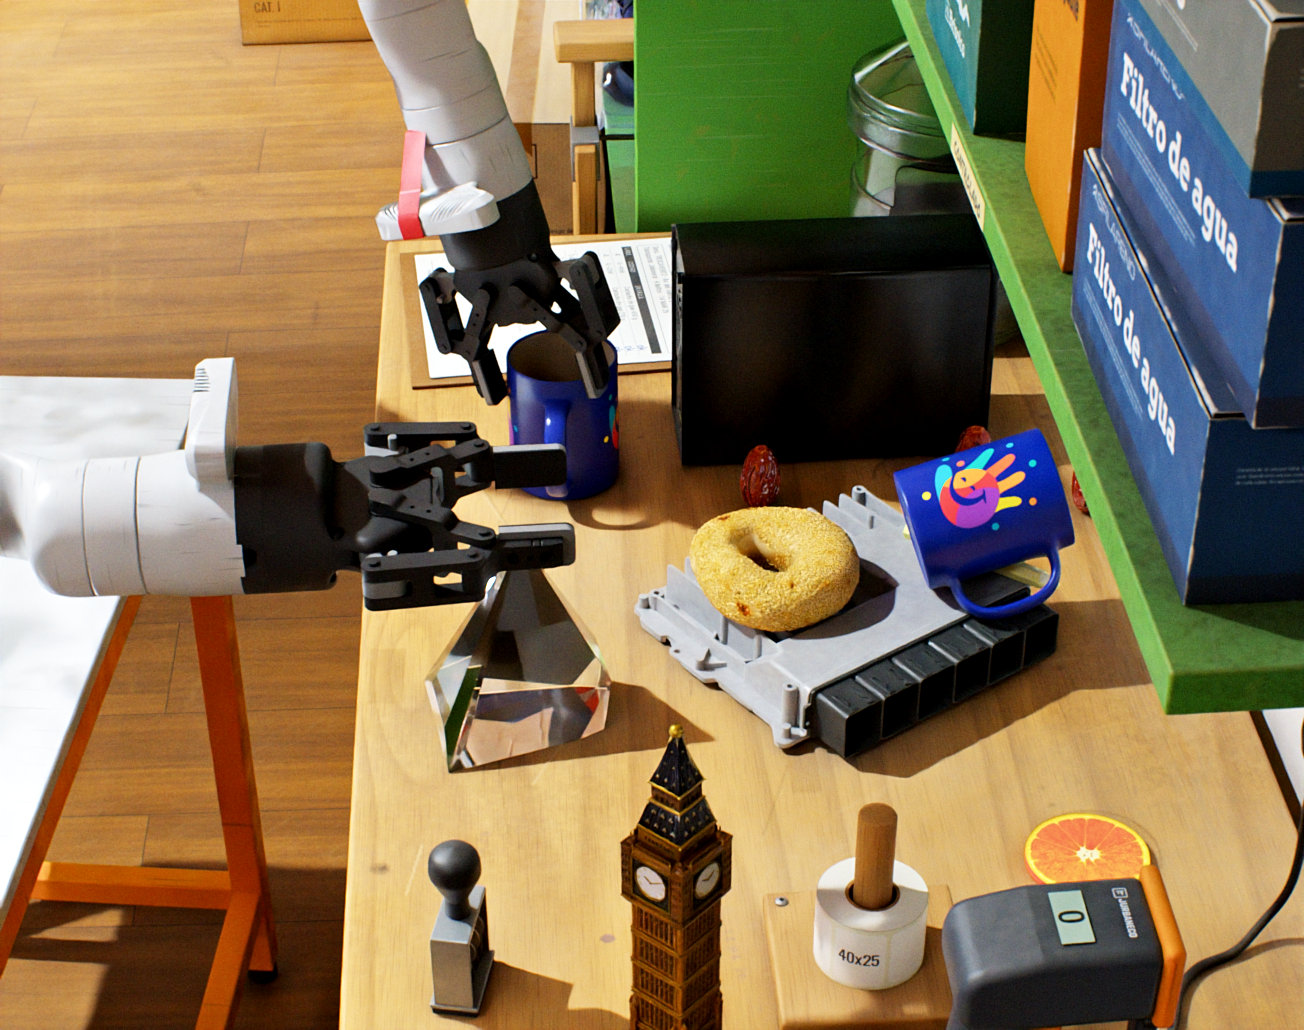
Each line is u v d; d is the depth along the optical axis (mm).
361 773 1535
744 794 1518
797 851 1473
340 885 2710
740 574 1584
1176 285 833
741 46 2071
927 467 1597
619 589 1701
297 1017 2537
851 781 1528
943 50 1188
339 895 2696
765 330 1767
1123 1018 1157
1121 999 1148
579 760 1546
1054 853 1460
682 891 1198
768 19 2058
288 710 2973
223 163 4265
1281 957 1390
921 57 1215
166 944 2627
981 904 1176
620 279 2068
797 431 1816
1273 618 803
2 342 3738
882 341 1779
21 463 1216
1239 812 1499
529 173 1683
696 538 1627
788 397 1799
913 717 1563
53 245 4010
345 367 3665
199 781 2859
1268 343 742
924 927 1352
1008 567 1630
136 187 4189
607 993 1372
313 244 4001
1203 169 794
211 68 4621
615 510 1784
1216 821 1492
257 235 4030
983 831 1487
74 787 2848
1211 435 772
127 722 2952
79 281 3902
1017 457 1579
